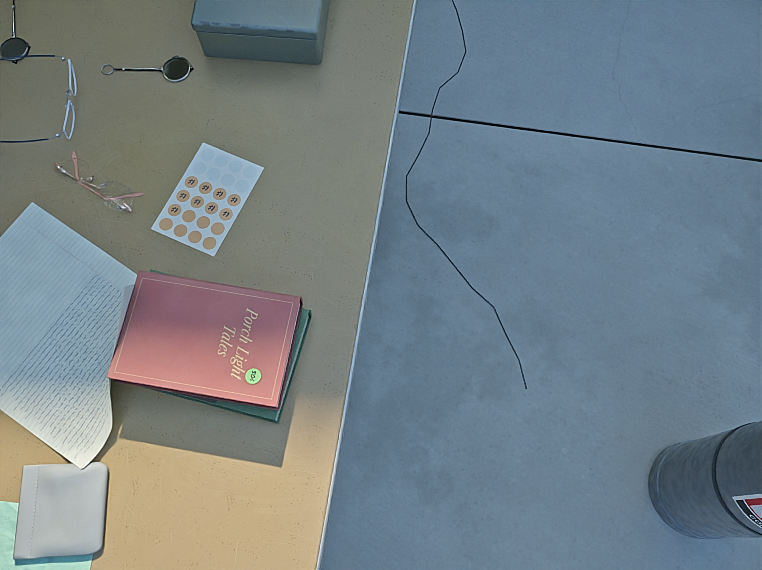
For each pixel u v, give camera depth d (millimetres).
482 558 1577
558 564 1573
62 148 1066
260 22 1038
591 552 1580
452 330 1742
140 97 1094
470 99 1947
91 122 1080
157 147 1066
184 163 1058
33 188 1045
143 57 1117
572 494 1619
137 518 899
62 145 1068
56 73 1108
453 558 1577
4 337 973
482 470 1636
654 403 1684
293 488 911
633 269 1791
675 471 1493
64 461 922
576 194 1857
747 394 1691
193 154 1062
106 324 979
